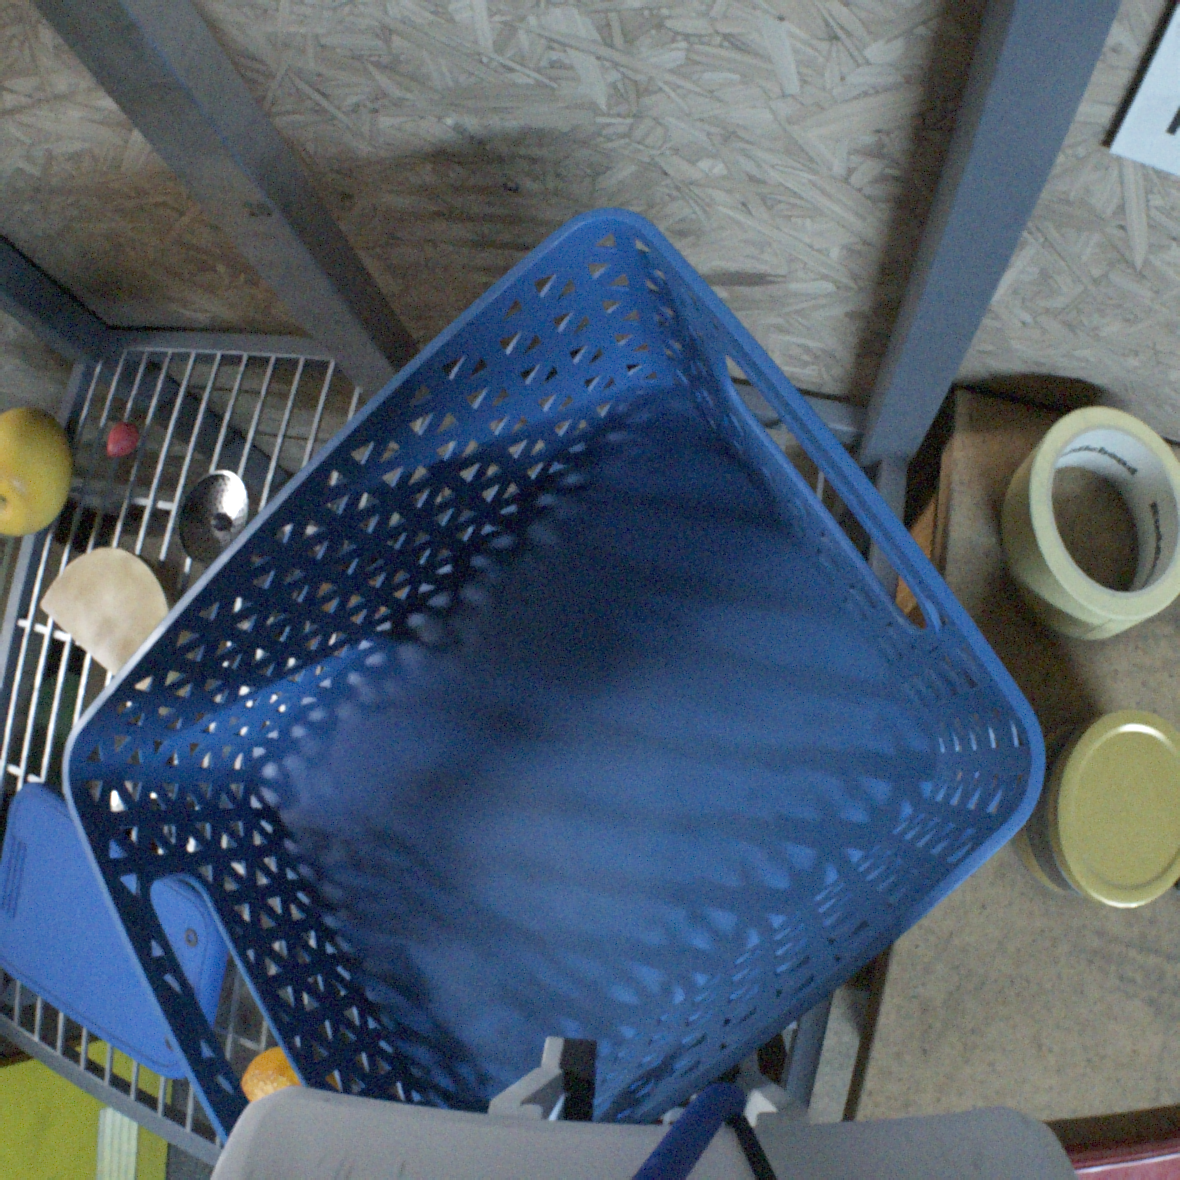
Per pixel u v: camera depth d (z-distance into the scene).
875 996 0.389
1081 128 0.237
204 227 0.434
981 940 0.375
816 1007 0.420
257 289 0.503
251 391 0.688
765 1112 0.191
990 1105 0.357
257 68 0.301
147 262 0.483
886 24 0.227
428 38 0.278
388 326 0.445
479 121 0.322
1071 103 0.194
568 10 0.255
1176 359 0.338
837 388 0.478
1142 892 0.304
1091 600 0.350
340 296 0.389
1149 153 0.227
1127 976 0.356
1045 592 0.375
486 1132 0.175
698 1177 0.161
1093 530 0.401
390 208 0.396
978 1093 0.360
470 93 0.306
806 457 0.584
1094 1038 0.353
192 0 0.261
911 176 0.294
